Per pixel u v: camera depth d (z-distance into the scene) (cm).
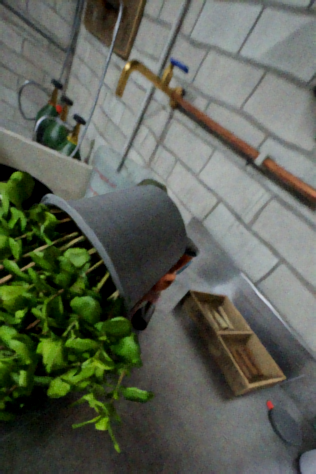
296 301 45.8
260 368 44.0
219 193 60.0
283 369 46.0
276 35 51.2
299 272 45.6
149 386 30.6
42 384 17.6
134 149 89.7
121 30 95.4
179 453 26.6
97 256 17.5
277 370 43.3
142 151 85.7
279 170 46.1
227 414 34.1
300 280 45.4
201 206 64.3
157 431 27.0
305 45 47.0
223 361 39.3
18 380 16.9
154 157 80.4
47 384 17.6
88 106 122.7
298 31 48.1
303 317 44.8
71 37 124.0
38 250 18.2
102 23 107.9
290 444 36.5
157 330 38.7
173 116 73.8
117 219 18.1
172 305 45.7
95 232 16.8
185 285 53.7
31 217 18.7
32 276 14.2
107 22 104.4
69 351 14.4
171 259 22.1
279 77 50.1
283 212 48.1
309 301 44.2
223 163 59.3
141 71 64.1
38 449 20.5
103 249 16.0
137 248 18.7
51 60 137.5
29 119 142.0
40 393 23.6
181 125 71.0
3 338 16.4
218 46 62.1
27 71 137.2
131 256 18.2
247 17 56.4
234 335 44.9
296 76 47.7
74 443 22.2
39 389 23.8
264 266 50.7
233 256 56.5
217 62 62.0
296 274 46.0
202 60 65.8
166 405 30.0
